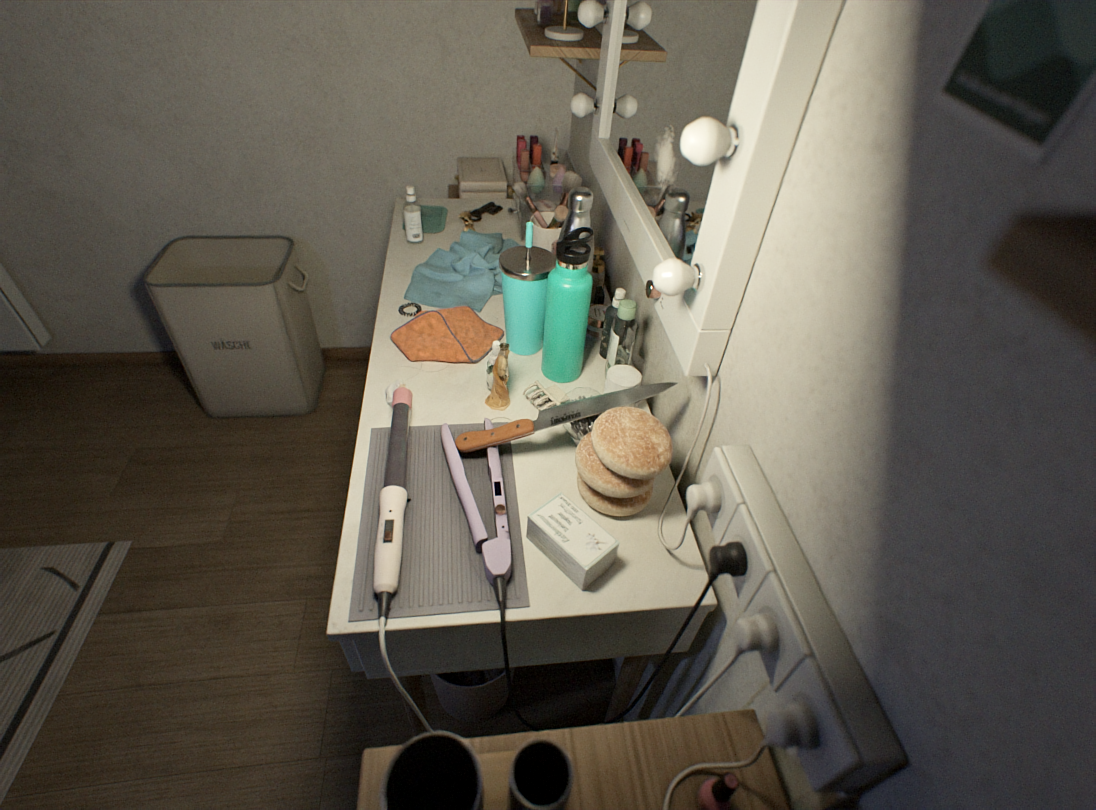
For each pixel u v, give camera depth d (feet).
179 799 3.915
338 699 4.422
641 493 2.593
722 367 2.491
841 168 1.652
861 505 1.620
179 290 5.361
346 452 6.234
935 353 1.343
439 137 5.669
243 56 5.033
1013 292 1.148
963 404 1.271
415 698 3.032
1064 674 1.083
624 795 1.912
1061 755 1.099
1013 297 1.148
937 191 1.322
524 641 2.508
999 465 1.191
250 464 6.034
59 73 4.992
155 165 5.555
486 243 4.291
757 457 2.211
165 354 6.965
